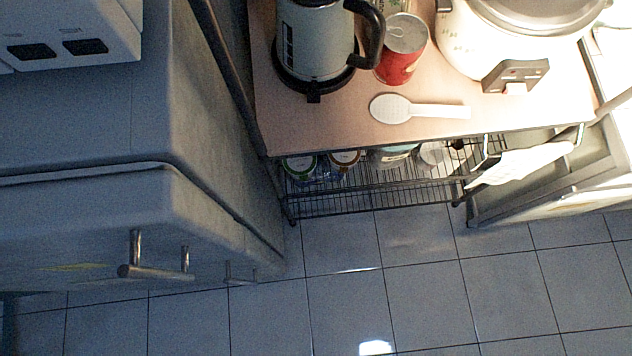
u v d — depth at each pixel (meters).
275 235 1.174
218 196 0.516
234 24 0.826
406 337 1.389
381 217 1.518
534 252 1.474
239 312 1.418
